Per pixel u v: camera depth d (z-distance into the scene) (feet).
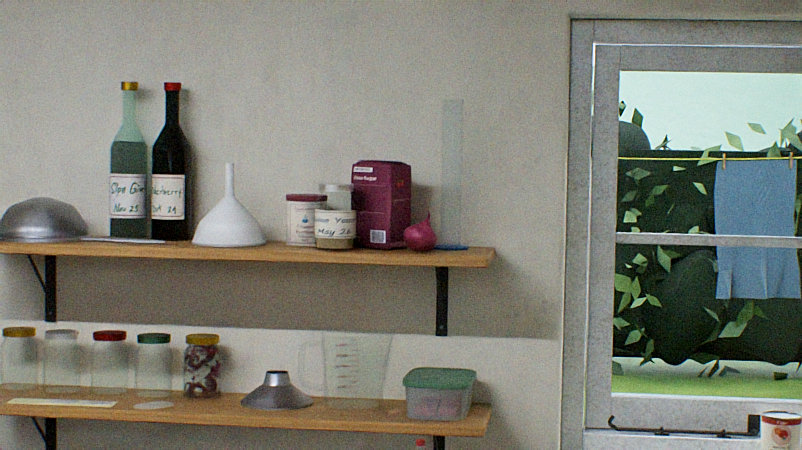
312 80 8.932
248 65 8.981
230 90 9.004
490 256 8.365
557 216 8.790
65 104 9.148
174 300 9.139
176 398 8.883
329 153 8.948
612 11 8.673
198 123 9.045
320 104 8.936
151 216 8.906
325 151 8.951
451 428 8.224
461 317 8.913
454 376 8.558
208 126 9.037
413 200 8.899
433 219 8.891
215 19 8.990
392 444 9.017
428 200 8.887
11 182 9.227
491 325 8.891
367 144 8.912
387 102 8.880
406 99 8.863
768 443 8.699
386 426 8.272
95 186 9.157
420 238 8.254
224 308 9.099
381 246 8.448
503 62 8.775
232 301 9.090
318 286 9.014
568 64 8.741
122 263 9.168
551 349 8.851
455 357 8.933
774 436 8.670
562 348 9.117
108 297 9.195
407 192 8.517
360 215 8.530
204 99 9.030
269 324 9.070
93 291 9.204
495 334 8.891
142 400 8.797
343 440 9.057
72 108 9.143
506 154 8.806
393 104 8.876
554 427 8.879
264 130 8.990
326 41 8.907
